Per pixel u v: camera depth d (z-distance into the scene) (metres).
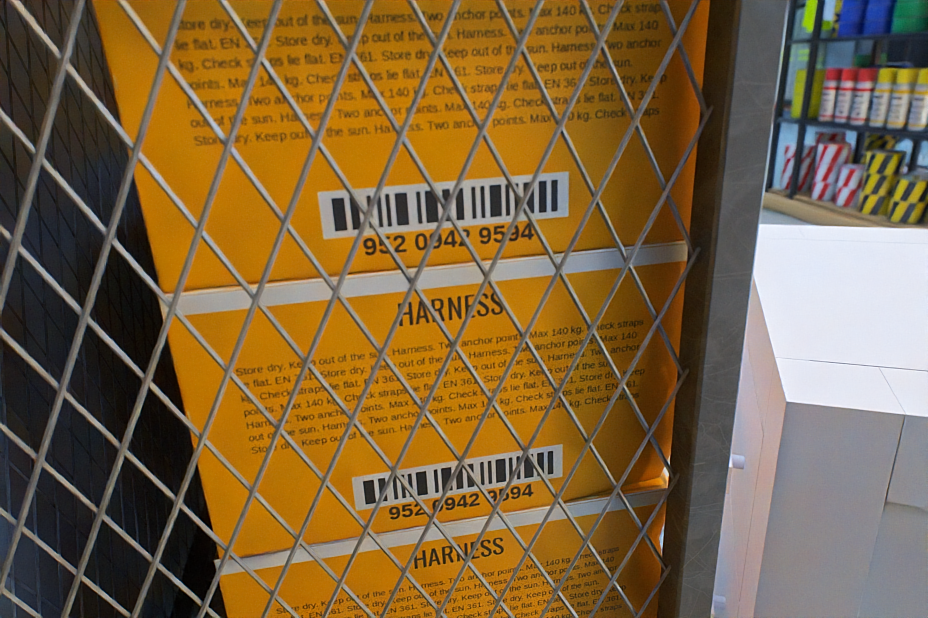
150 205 0.288
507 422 0.340
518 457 0.375
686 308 0.343
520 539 0.370
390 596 0.365
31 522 0.506
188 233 0.295
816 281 0.590
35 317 0.547
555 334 0.351
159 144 0.280
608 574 0.392
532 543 0.370
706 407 0.345
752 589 0.472
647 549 0.423
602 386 0.369
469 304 0.335
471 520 0.384
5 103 0.538
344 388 0.338
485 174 0.312
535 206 0.323
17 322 0.518
